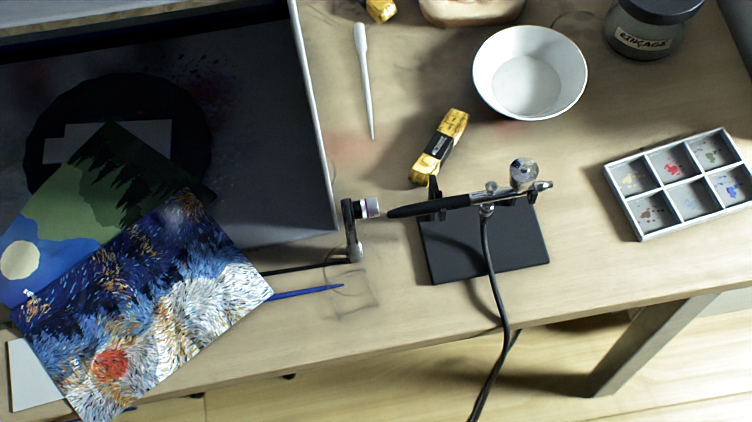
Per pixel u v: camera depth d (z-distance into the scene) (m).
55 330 0.826
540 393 1.539
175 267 0.844
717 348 1.562
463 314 0.817
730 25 0.961
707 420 1.511
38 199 0.857
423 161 0.859
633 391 1.535
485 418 1.525
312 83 0.934
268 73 0.936
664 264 0.830
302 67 0.586
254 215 0.865
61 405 0.798
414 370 1.565
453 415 1.529
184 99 0.901
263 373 0.805
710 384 1.536
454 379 1.556
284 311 0.826
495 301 0.822
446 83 0.927
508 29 0.915
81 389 0.801
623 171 0.871
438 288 0.829
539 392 1.540
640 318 1.182
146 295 0.836
